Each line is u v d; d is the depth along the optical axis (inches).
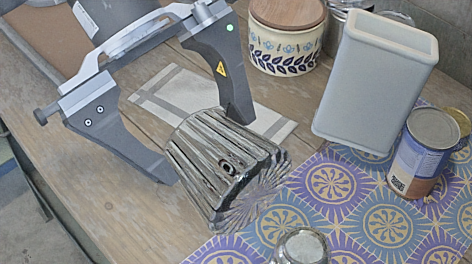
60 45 33.80
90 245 50.32
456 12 29.66
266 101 29.89
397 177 24.12
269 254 22.43
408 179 23.50
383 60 20.14
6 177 66.66
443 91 30.79
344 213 24.07
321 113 23.52
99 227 23.39
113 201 24.54
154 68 32.11
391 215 23.91
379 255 22.26
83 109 11.59
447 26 29.88
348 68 21.07
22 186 65.61
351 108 22.59
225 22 13.69
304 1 30.80
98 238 22.93
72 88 11.78
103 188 25.11
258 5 30.35
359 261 22.08
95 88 11.88
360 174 25.84
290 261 18.89
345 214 24.02
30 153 26.75
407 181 23.63
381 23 20.70
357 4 29.70
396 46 19.49
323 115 23.49
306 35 29.46
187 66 32.25
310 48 30.22
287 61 30.48
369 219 23.78
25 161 56.06
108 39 11.92
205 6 12.99
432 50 19.76
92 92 11.84
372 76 20.92
